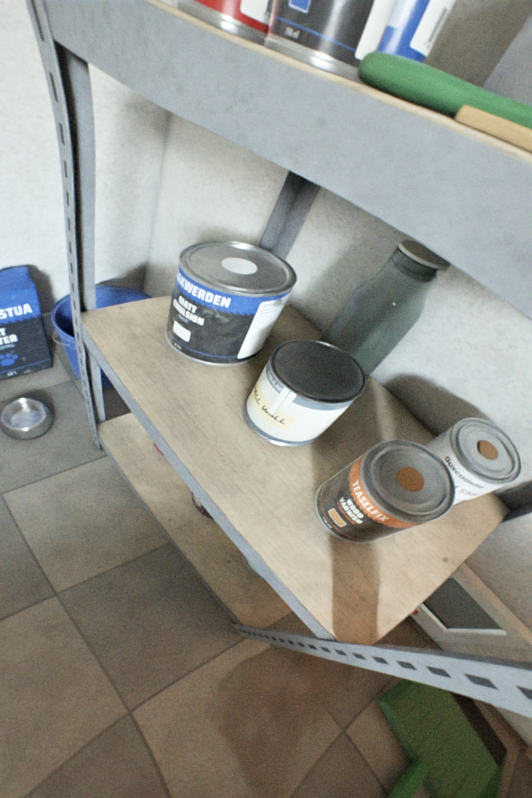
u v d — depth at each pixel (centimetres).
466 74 32.9
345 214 52.1
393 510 33.8
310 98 12.0
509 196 9.2
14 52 52.3
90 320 54.3
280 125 13.5
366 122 11.0
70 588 70.3
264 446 48.1
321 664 72.4
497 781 64.9
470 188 9.8
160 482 82.5
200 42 14.5
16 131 59.7
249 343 52.1
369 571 40.4
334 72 20.1
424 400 57.3
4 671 57.9
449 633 72.3
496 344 44.6
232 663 68.7
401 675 26.3
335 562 40.2
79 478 87.1
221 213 72.9
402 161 10.9
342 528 40.1
